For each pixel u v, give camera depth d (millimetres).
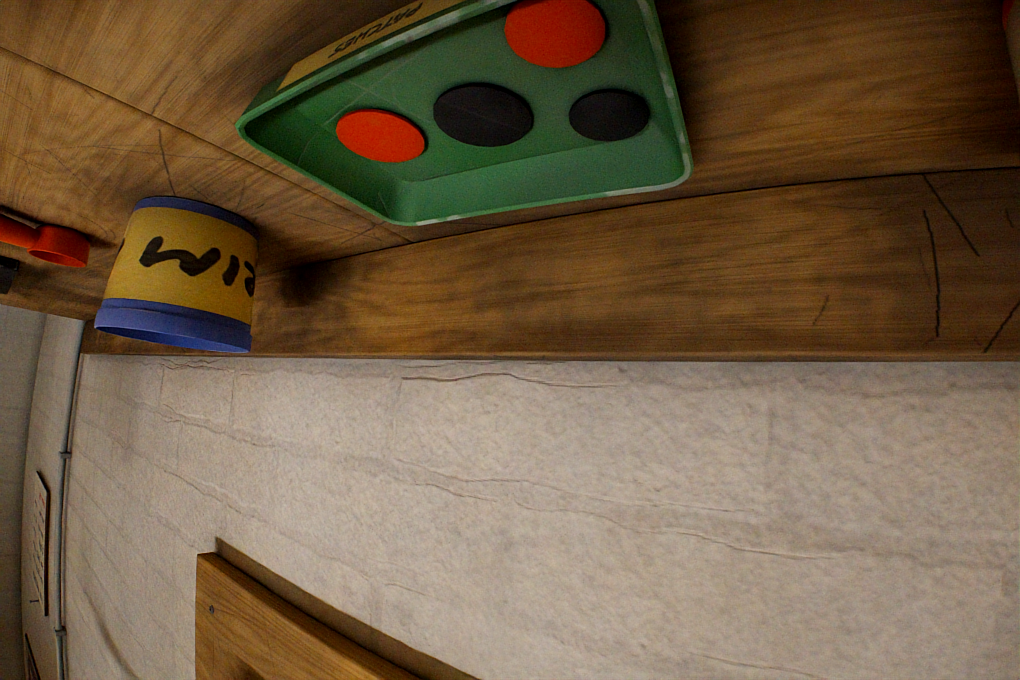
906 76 96
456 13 83
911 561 133
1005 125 100
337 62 100
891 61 92
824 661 141
